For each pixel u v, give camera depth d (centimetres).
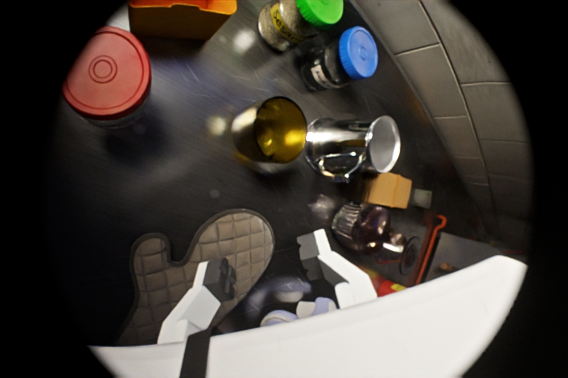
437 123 48.2
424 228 77.0
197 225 29.7
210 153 29.2
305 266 10.3
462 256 73.2
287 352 6.3
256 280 34.1
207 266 11.4
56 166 19.3
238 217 30.6
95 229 22.6
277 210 37.2
